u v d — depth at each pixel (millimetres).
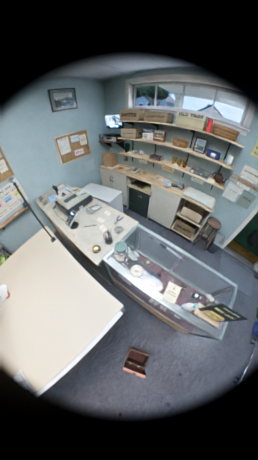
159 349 1196
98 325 713
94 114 1564
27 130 983
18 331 593
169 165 1590
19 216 1562
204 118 856
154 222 2557
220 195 1565
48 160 1513
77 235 1192
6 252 1533
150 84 1020
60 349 578
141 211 2582
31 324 653
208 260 1988
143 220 2591
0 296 696
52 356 535
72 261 1018
